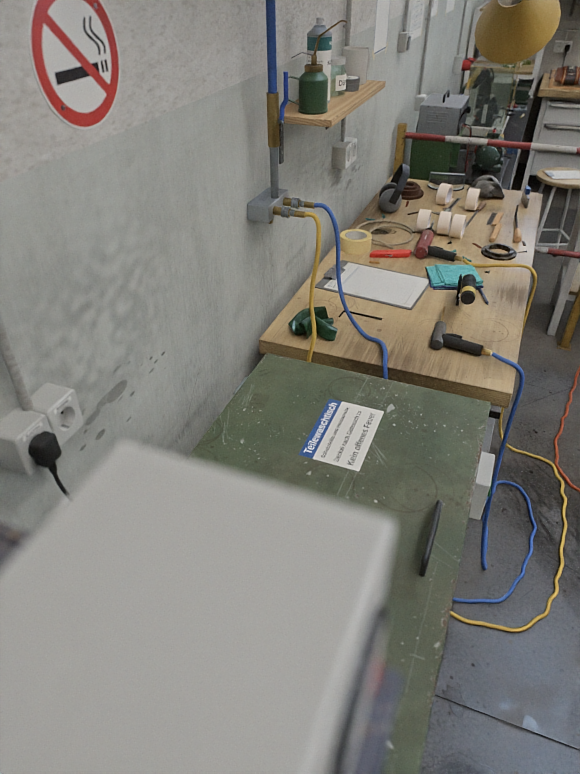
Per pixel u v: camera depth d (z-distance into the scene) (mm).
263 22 1346
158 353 1240
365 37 2084
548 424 2634
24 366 883
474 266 2008
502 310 1773
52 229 874
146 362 1203
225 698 173
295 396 1346
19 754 162
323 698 173
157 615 195
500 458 1700
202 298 1370
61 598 200
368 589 203
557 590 1949
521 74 4444
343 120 2004
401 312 1769
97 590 202
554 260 3980
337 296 1852
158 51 1013
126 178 1009
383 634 240
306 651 184
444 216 2175
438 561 985
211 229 1336
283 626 191
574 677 1730
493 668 1754
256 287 1661
